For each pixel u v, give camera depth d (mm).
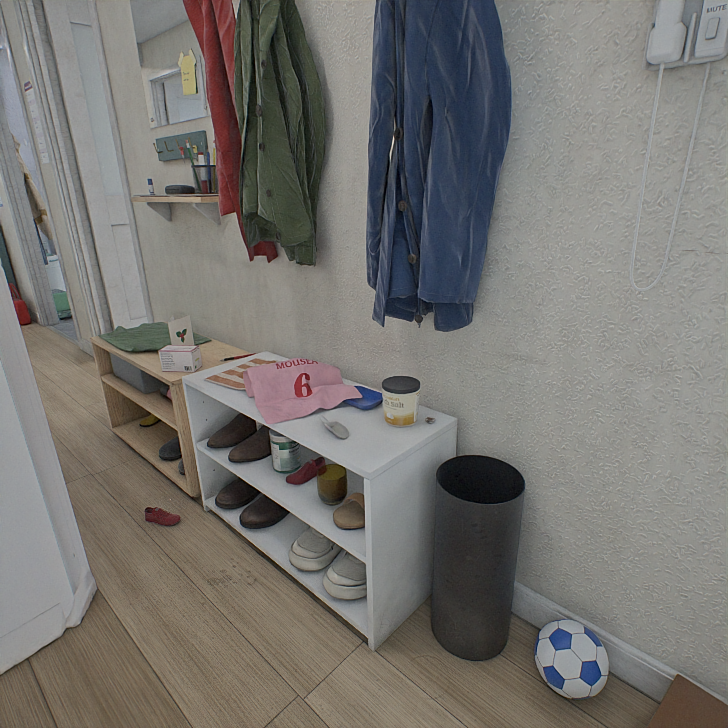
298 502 1246
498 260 1006
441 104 844
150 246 2158
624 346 880
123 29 1806
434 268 916
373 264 1057
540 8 825
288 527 1487
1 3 2627
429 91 842
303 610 1251
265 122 1131
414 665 1102
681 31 666
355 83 1136
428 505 1168
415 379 1156
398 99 845
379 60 819
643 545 957
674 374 836
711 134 714
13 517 1071
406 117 847
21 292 4243
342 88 1167
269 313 1648
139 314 3204
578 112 828
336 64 1160
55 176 2744
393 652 1133
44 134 2681
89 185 2813
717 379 794
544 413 1029
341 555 1369
